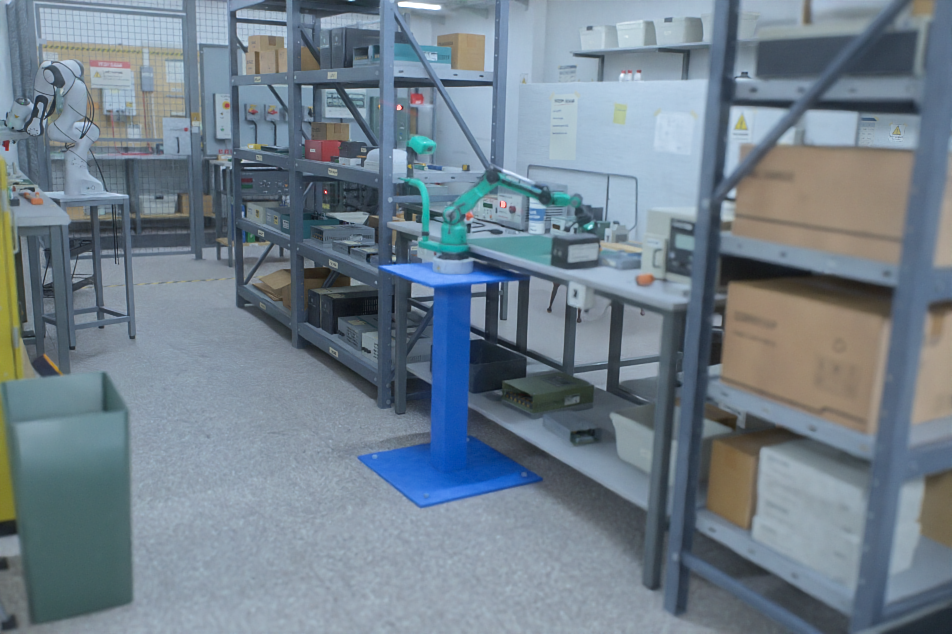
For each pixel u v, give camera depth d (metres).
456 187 10.799
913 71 1.795
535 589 2.578
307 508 3.052
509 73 9.585
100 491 2.320
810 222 2.028
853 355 1.975
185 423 3.827
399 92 8.465
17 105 4.851
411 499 3.127
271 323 5.645
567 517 3.048
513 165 9.672
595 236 2.865
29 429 2.199
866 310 1.978
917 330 1.786
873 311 1.970
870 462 2.169
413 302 5.458
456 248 3.178
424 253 3.565
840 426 2.020
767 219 2.138
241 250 6.002
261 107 7.852
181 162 9.860
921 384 2.028
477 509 3.087
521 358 3.767
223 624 2.354
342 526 2.929
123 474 2.340
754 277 2.553
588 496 3.222
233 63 5.728
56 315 3.385
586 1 8.356
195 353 4.909
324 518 2.982
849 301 2.073
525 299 4.234
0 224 2.589
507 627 2.383
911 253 1.759
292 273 5.020
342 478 3.310
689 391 2.335
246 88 7.754
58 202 4.726
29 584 2.291
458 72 3.996
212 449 3.548
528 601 2.513
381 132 3.840
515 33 9.421
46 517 2.268
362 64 4.160
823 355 2.042
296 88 4.754
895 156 1.829
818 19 2.039
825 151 1.977
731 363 2.284
